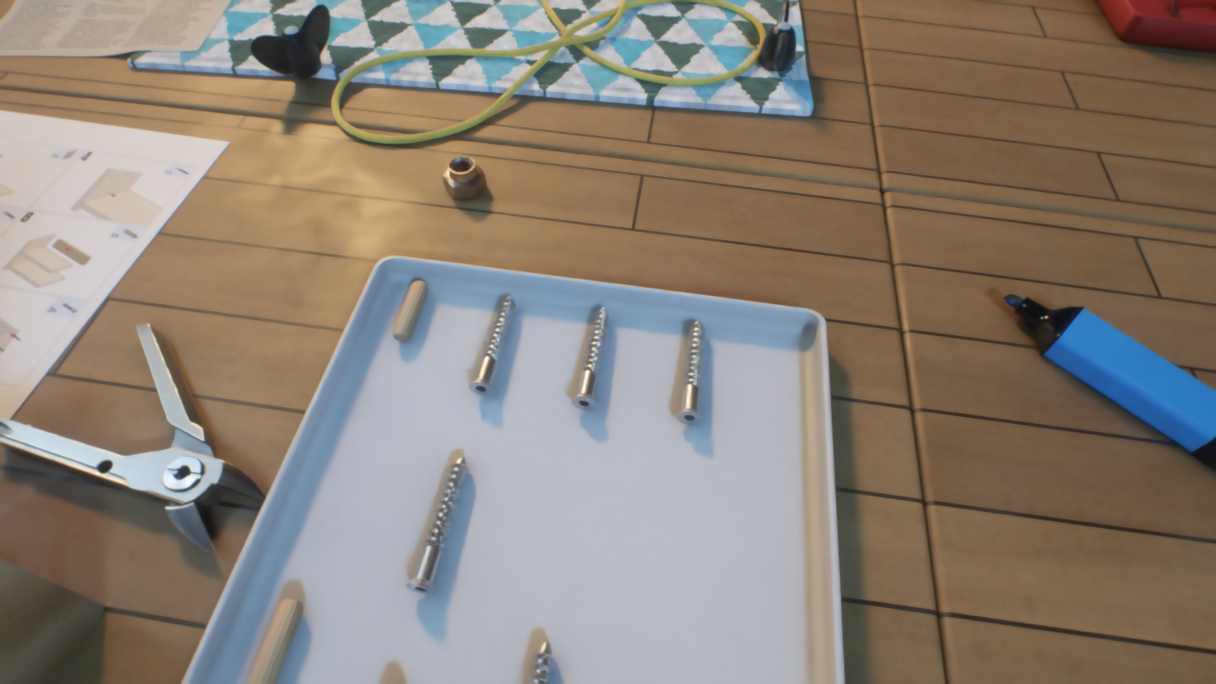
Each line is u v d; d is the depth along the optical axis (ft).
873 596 0.760
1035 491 0.841
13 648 0.615
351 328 0.895
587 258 1.045
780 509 0.806
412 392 0.884
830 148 1.223
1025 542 0.802
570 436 0.854
